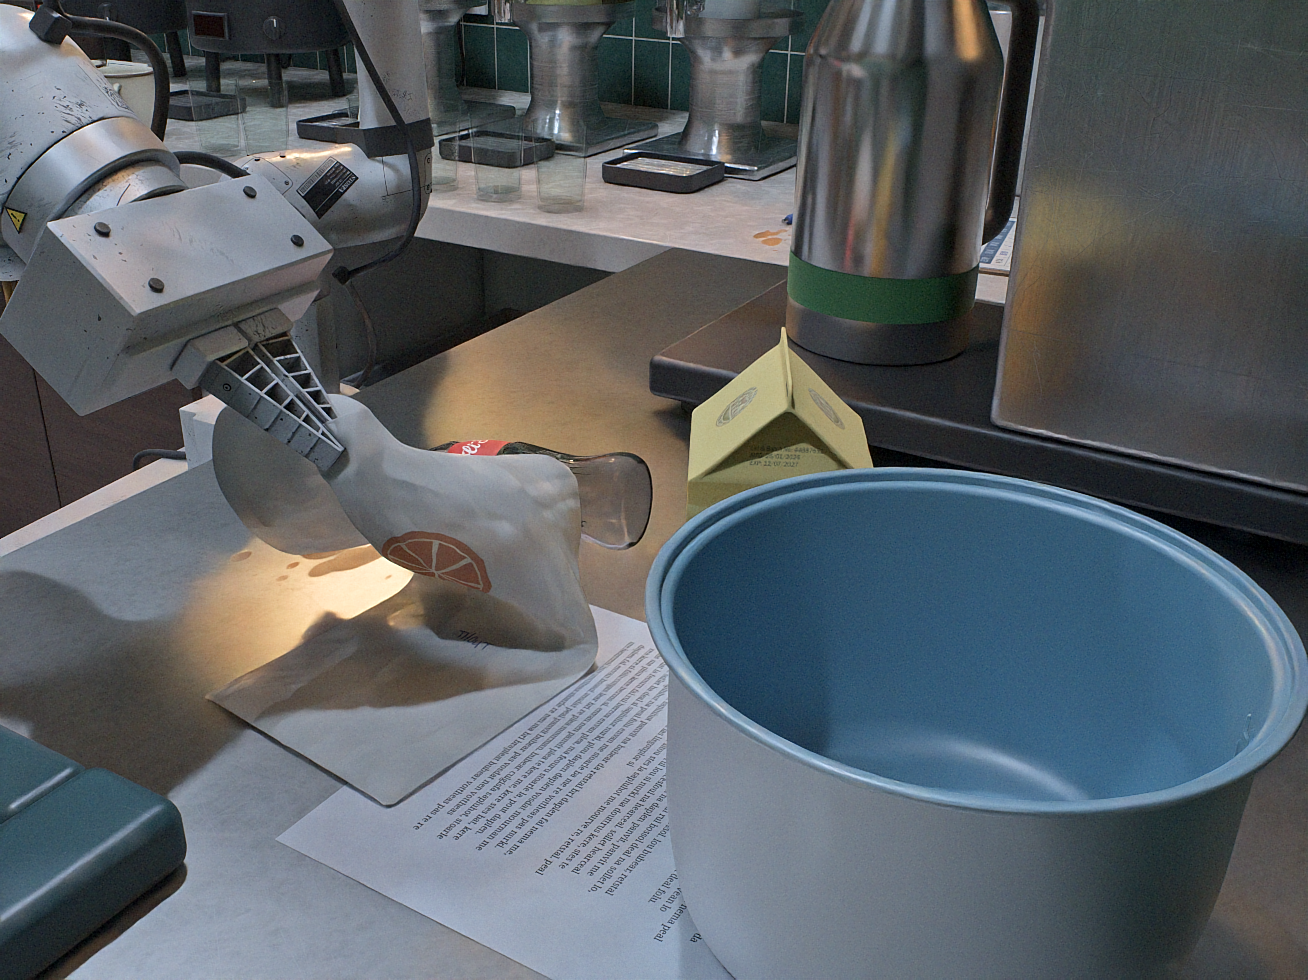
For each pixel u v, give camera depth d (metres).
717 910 0.406
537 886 0.468
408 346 2.136
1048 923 0.352
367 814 0.501
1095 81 0.658
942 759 0.537
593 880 0.471
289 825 0.495
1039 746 0.525
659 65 1.957
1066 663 0.509
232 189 0.564
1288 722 0.359
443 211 1.391
